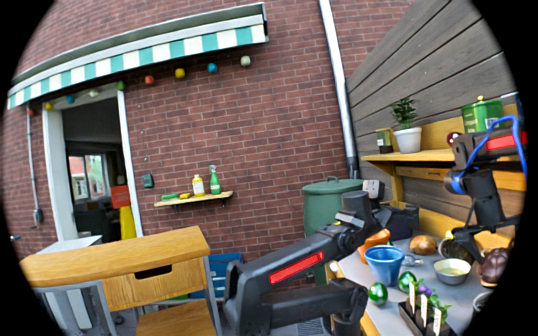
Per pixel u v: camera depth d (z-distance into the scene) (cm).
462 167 42.0
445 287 58.2
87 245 166.5
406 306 50.9
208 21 188.0
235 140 202.5
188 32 179.1
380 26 194.5
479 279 55.9
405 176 120.3
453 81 75.3
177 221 205.9
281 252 43.8
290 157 199.9
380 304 56.7
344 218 50.6
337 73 188.9
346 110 188.2
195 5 203.6
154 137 206.5
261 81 200.8
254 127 201.5
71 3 211.6
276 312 39.1
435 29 78.1
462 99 72.7
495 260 38.4
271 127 200.6
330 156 198.1
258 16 175.4
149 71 206.4
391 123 127.3
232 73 202.1
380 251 73.5
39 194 214.5
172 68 205.1
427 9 79.2
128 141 207.0
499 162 60.3
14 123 216.6
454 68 73.4
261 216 201.7
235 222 203.0
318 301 43.4
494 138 33.2
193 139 204.5
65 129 476.7
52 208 213.6
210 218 204.2
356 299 47.0
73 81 187.7
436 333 37.5
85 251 115.1
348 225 51.2
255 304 35.8
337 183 156.6
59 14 212.6
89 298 154.5
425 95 93.2
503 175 56.1
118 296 87.5
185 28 192.2
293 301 41.3
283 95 199.9
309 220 155.4
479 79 63.1
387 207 55.2
